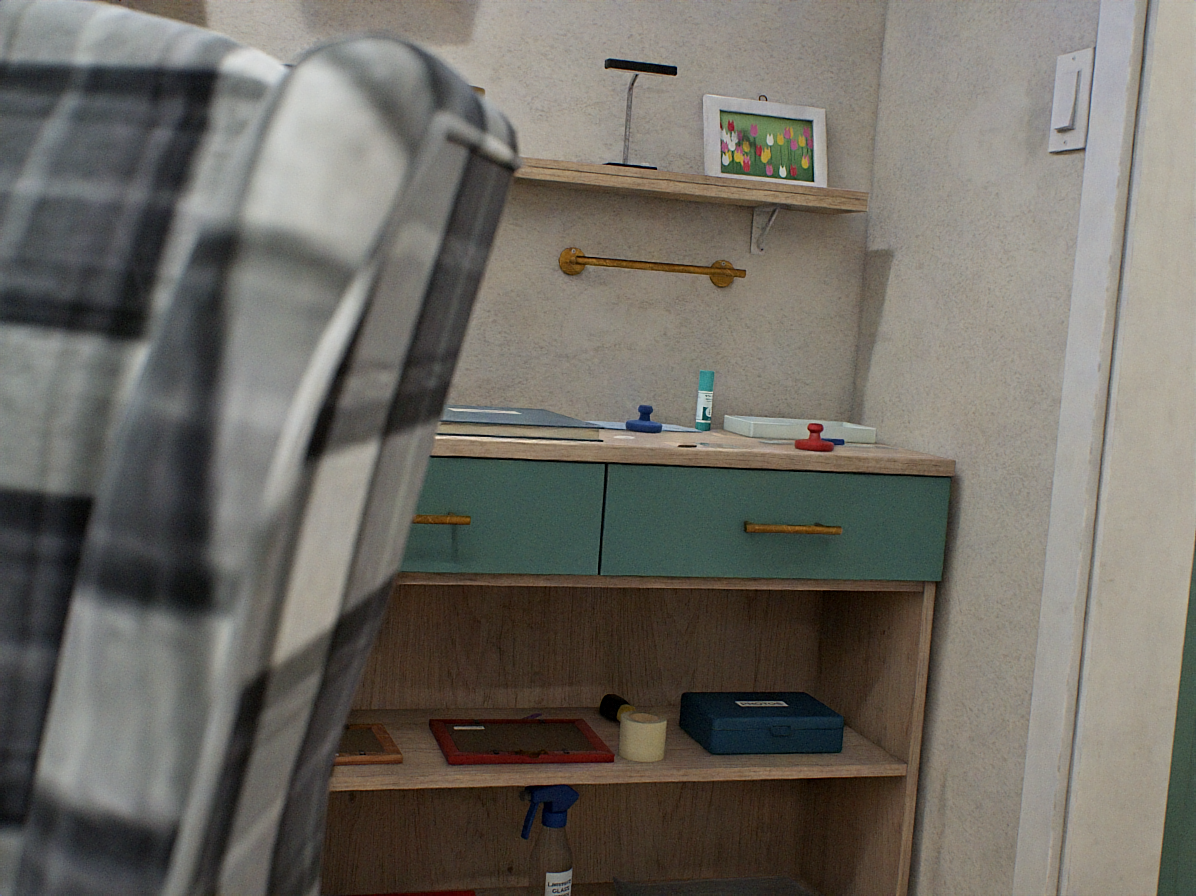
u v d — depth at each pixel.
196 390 0.451
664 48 2.095
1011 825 1.791
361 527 0.558
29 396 0.605
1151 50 1.601
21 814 0.596
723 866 2.235
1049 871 1.691
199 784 0.445
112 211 0.627
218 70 0.650
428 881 2.103
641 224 2.112
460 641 2.079
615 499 1.794
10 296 0.616
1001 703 1.823
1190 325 1.649
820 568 1.883
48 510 0.603
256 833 0.533
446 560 1.741
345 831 2.060
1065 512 1.687
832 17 2.163
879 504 1.898
